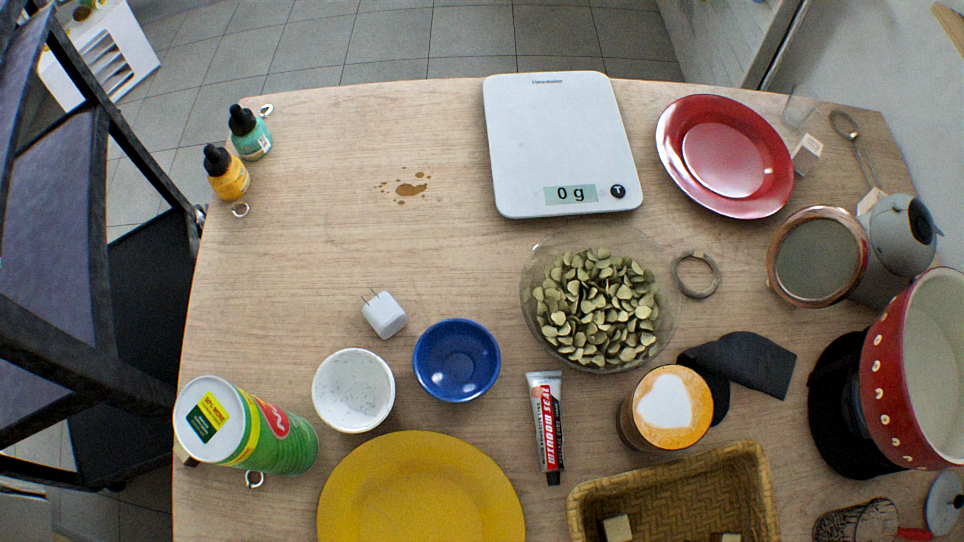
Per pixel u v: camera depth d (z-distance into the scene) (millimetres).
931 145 598
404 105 672
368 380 517
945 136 559
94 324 614
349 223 599
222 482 472
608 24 1807
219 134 1597
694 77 1462
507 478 467
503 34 1770
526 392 522
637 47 1757
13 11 453
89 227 683
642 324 517
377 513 464
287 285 567
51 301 635
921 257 445
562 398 519
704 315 555
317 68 1710
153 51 1679
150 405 697
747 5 1053
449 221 600
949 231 574
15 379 574
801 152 606
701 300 562
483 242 589
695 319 553
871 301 542
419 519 463
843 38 795
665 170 632
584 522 461
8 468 662
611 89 663
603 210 587
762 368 526
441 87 685
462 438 502
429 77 1678
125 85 1675
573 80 668
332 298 561
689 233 596
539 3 1852
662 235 595
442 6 1842
